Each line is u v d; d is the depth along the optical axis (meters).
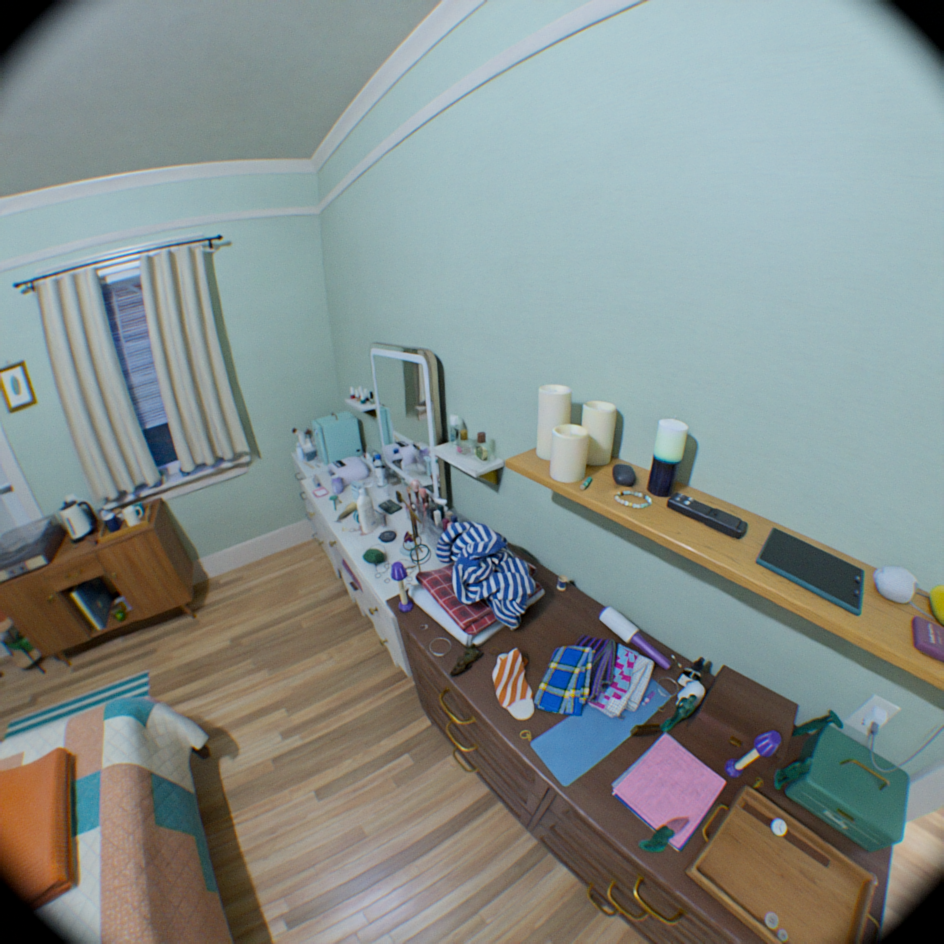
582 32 0.433
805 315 0.404
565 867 0.723
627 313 0.676
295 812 0.947
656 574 0.808
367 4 0.538
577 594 0.998
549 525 1.087
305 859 0.784
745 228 0.427
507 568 0.937
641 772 0.516
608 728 0.619
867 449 0.374
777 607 0.559
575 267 0.732
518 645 0.851
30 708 0.940
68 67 0.349
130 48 0.404
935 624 0.241
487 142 0.765
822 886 0.219
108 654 1.433
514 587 0.861
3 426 1.036
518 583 0.877
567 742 0.603
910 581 0.293
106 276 1.230
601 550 0.941
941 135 0.142
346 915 0.624
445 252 1.069
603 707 0.653
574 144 0.595
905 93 0.149
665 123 0.437
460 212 0.950
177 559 1.763
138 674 1.370
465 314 1.095
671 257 0.555
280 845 0.813
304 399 2.296
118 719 0.705
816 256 0.354
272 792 1.005
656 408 0.696
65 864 0.278
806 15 0.177
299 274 1.968
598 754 0.569
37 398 1.152
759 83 0.284
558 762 0.565
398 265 1.320
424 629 0.902
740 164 0.381
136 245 1.260
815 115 0.252
